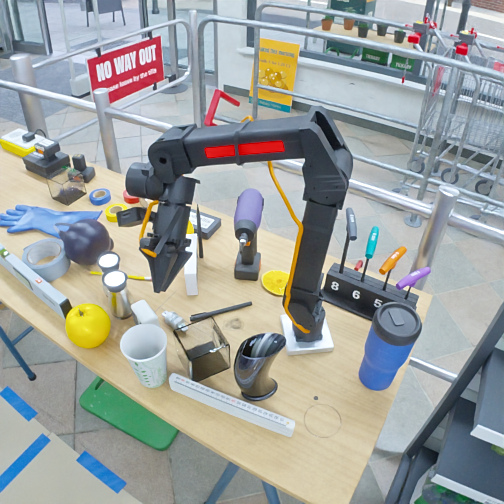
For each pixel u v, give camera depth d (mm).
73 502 1189
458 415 1010
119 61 1998
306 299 738
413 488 1153
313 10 2677
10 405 1439
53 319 855
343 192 572
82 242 917
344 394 746
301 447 665
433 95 2152
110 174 1313
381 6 8719
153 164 658
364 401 734
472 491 844
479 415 775
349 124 3460
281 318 863
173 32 3670
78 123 3376
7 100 3831
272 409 720
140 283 949
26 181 1275
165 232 669
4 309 1811
